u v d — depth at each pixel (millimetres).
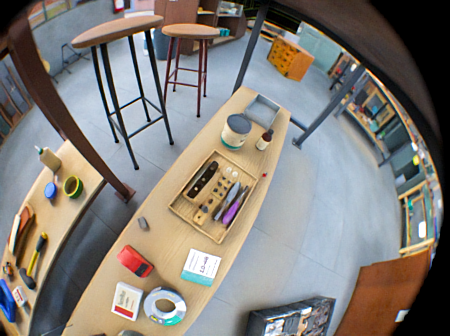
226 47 1665
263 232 724
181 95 1055
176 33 469
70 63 1293
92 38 198
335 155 1049
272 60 1592
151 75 1152
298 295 585
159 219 518
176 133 902
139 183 755
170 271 452
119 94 1017
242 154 664
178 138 888
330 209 821
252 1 356
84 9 730
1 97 499
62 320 358
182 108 995
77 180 495
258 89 1231
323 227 763
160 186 566
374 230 792
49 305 373
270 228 735
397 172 1219
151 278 434
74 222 474
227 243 510
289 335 379
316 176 912
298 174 894
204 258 477
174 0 783
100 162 433
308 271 646
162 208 535
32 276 307
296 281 622
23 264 311
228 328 506
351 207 854
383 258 663
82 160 568
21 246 338
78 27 925
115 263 435
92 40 203
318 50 1881
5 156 661
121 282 404
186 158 624
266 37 2359
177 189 569
